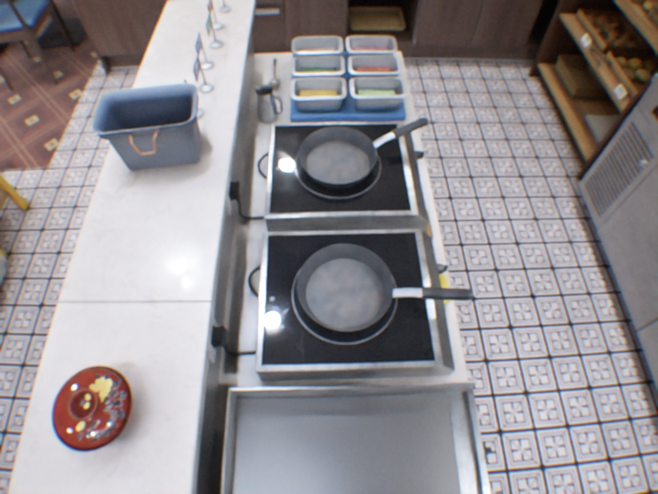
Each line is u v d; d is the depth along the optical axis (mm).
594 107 2535
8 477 1529
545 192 2310
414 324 857
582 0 2375
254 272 1000
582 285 1994
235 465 650
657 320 1613
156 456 607
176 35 1206
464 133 2561
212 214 850
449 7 2570
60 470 591
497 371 1777
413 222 1038
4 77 2767
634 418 1646
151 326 721
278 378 859
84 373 603
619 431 1621
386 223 1039
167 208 859
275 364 814
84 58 3046
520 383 1746
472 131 2571
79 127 2623
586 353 1809
